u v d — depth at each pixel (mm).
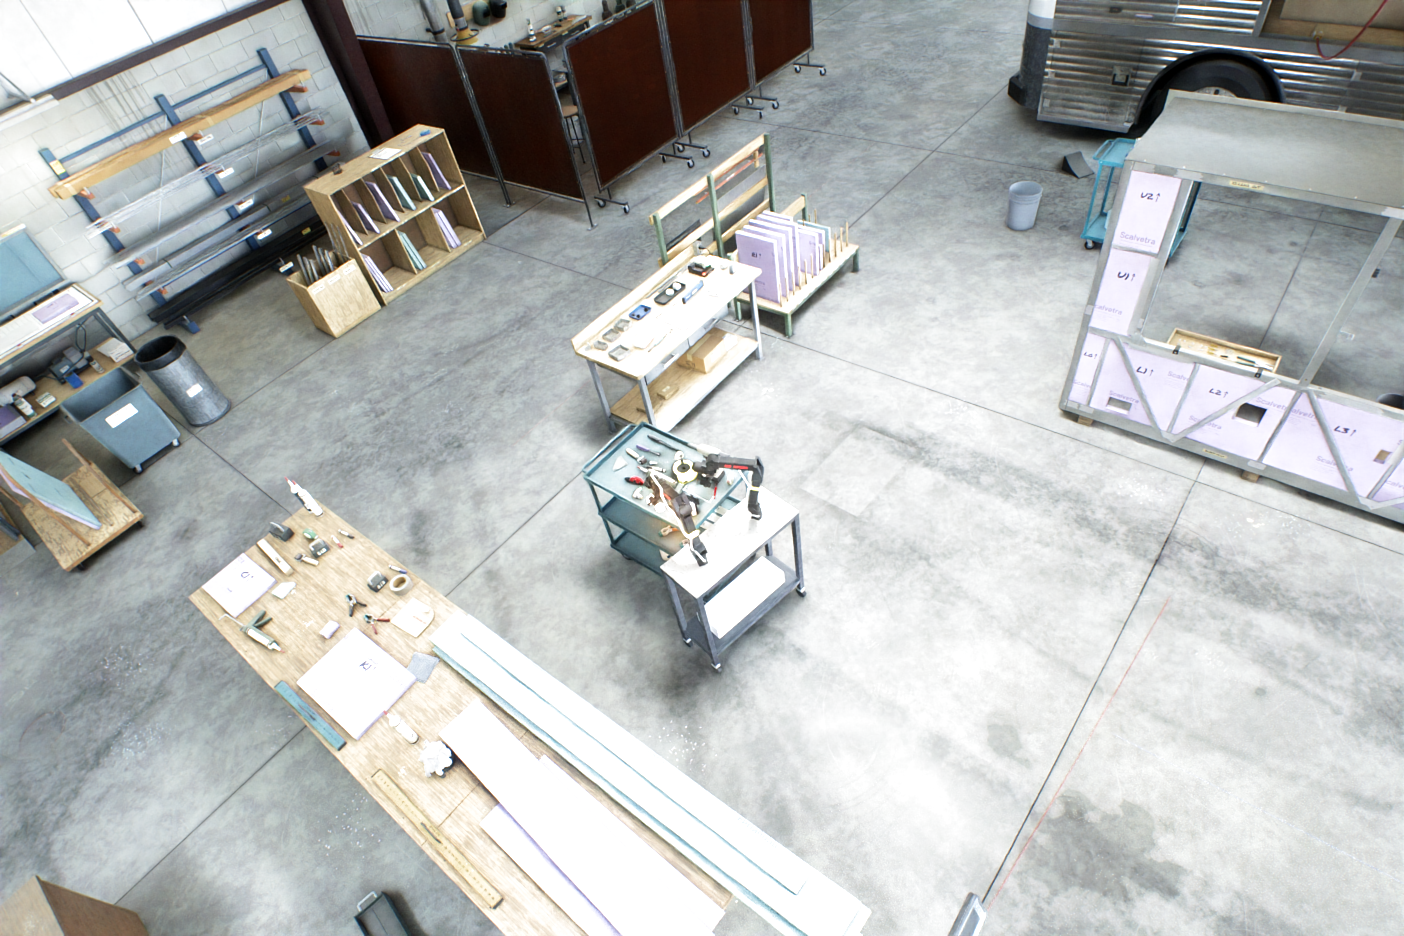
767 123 9692
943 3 11754
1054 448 5319
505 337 7352
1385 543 4409
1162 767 3802
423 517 5875
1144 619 4354
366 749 3593
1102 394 5138
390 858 4134
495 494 5915
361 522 5951
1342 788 3587
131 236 8208
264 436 6927
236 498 6401
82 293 7648
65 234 7733
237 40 8220
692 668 4626
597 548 5383
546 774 3301
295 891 4090
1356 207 3516
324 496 6230
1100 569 4620
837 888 2804
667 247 6173
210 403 7120
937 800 3883
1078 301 6347
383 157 7553
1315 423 4332
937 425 5648
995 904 3525
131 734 4954
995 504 5078
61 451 7342
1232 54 6749
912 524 5079
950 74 9861
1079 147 8072
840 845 3816
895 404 5868
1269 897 3346
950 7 11584
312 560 4450
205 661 5269
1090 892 3490
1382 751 3663
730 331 6526
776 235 6172
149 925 4081
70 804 4668
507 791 3277
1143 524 4783
